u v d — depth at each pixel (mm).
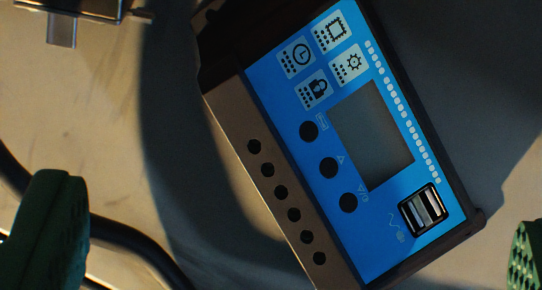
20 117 383
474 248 409
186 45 374
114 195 397
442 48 377
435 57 378
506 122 389
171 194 397
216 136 388
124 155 390
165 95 381
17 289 153
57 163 391
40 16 368
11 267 156
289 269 411
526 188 400
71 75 377
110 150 389
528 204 402
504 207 403
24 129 385
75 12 339
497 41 376
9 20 368
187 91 381
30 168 391
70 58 375
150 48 374
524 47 378
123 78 378
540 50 378
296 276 412
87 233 188
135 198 397
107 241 384
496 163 395
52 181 178
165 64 377
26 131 385
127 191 396
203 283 413
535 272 176
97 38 372
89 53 374
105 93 380
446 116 387
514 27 374
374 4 370
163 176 394
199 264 409
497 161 395
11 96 380
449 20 373
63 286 170
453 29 374
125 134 387
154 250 394
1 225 401
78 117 384
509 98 385
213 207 400
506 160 395
